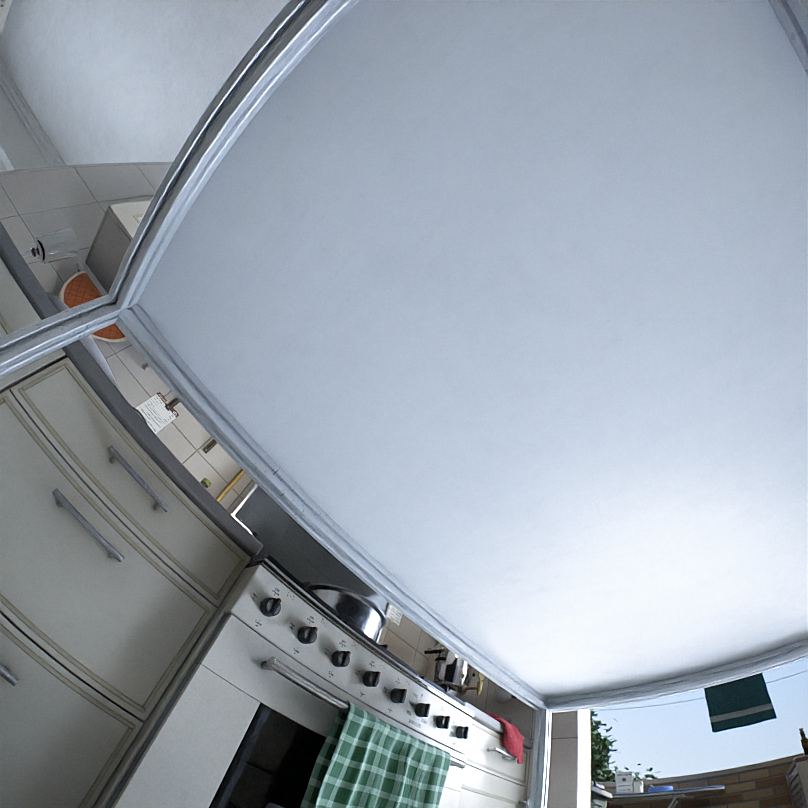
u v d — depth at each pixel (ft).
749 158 0.759
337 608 3.353
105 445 1.980
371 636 3.386
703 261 0.964
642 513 1.522
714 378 1.137
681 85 0.724
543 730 2.603
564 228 1.049
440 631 2.277
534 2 0.712
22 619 1.213
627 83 0.771
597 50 0.745
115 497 1.910
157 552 1.983
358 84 0.954
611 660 2.263
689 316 1.064
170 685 1.647
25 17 4.976
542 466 1.528
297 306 1.429
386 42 0.866
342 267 1.302
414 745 2.270
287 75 0.966
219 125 1.003
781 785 3.999
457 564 2.010
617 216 0.983
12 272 1.735
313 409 1.680
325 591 3.530
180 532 2.166
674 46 0.670
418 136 1.009
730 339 1.052
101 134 6.721
